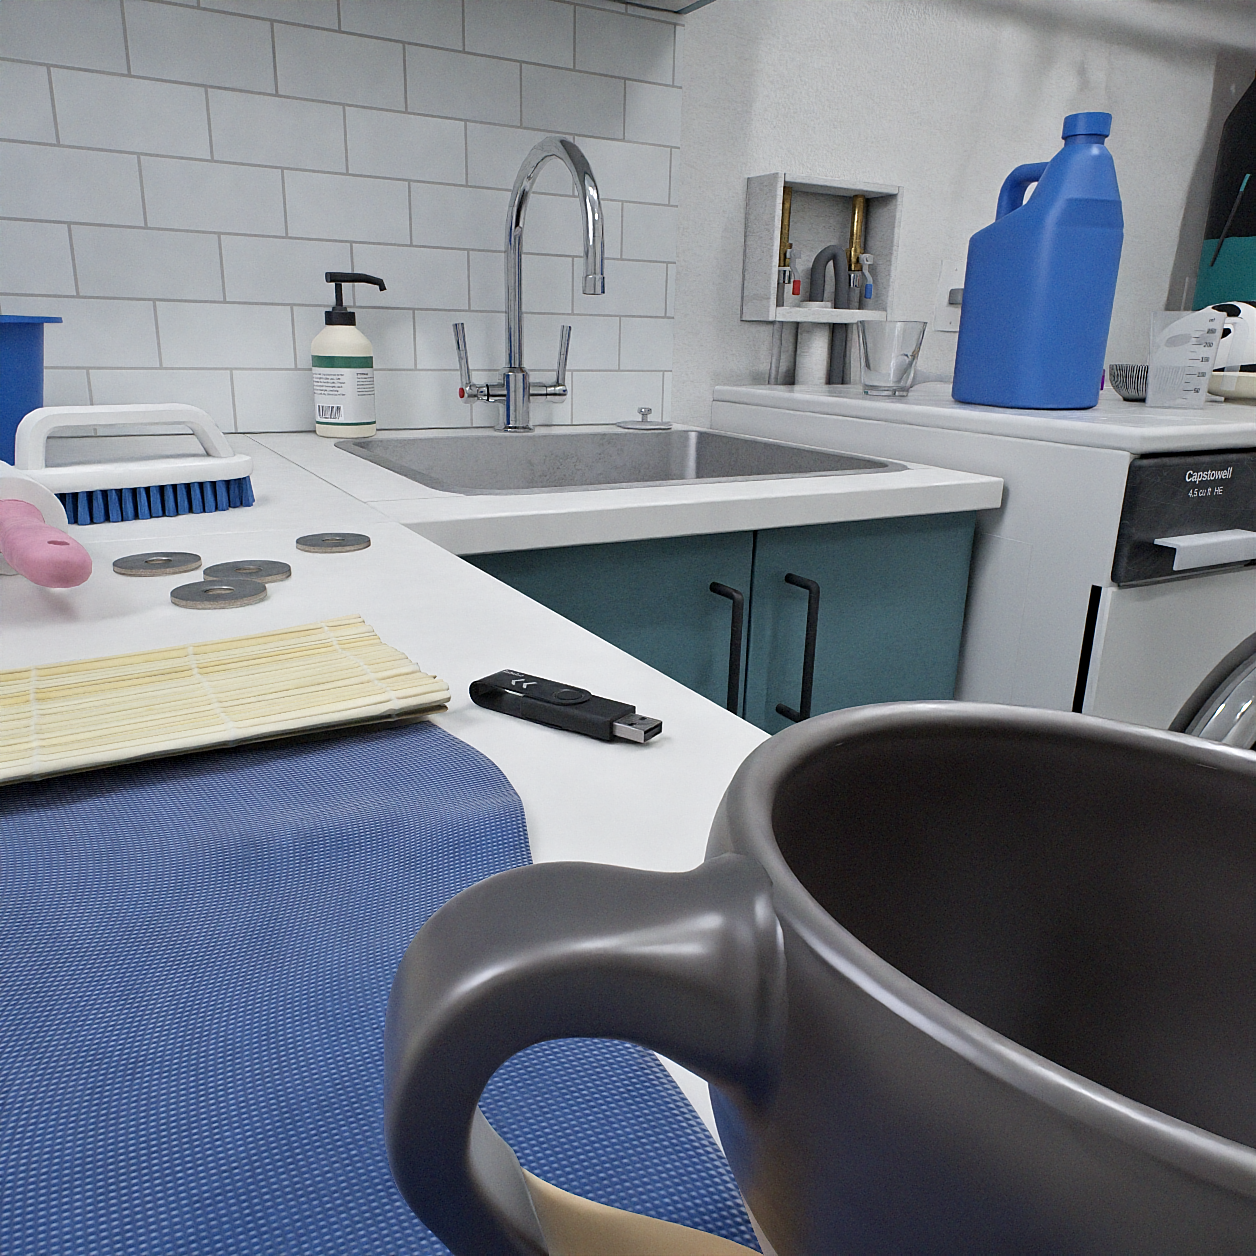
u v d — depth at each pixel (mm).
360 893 241
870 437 1168
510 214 1237
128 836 265
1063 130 1037
